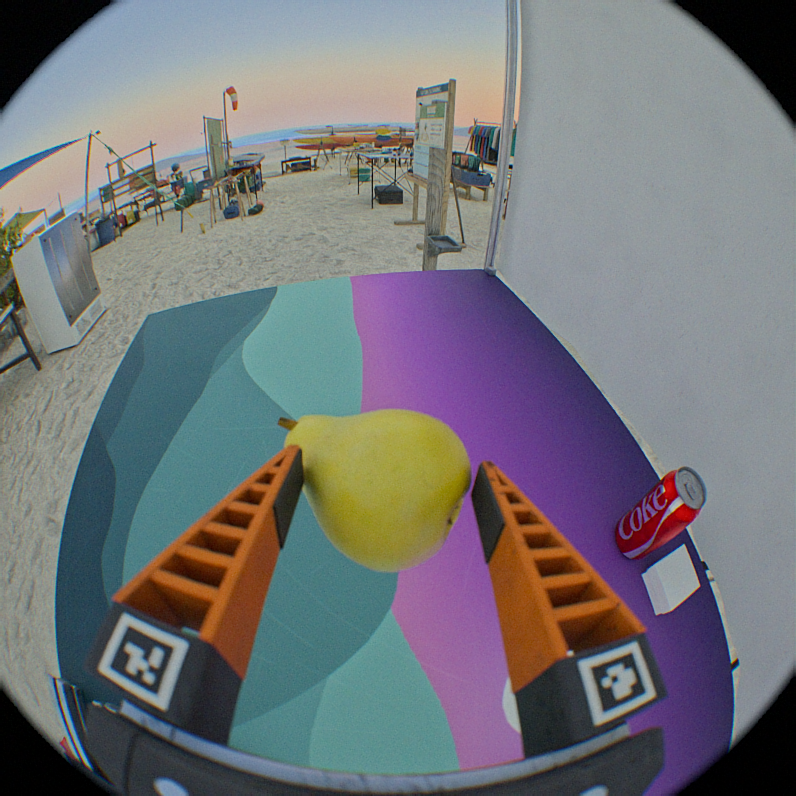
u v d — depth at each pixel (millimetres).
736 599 182
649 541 253
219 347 547
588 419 444
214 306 653
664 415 369
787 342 145
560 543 82
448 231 3407
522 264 666
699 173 192
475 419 442
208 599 55
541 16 235
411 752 165
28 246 1146
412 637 254
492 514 101
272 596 275
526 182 558
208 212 4795
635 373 413
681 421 341
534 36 297
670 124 191
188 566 66
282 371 502
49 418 1382
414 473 104
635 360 408
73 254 1687
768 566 144
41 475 1082
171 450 388
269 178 7346
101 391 1575
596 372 507
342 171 7340
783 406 158
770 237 129
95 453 369
